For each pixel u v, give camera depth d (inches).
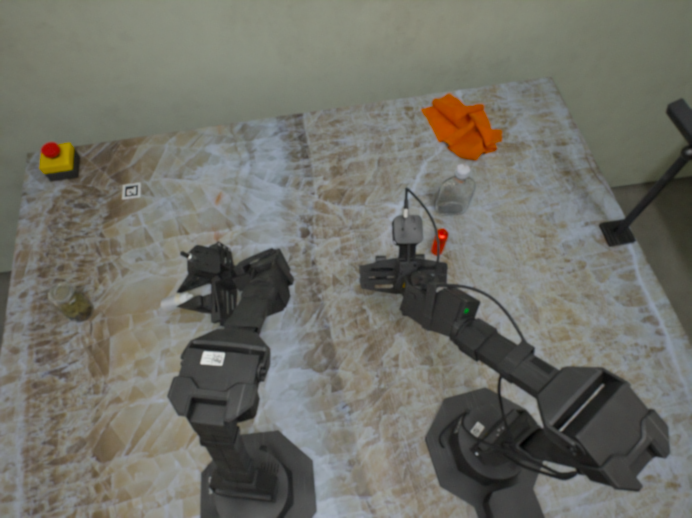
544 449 27.44
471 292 43.64
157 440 38.35
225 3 46.00
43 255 45.82
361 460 37.52
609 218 46.89
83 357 41.40
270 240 46.25
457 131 50.62
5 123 54.01
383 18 49.90
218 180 49.43
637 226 81.63
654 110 68.99
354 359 41.05
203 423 22.63
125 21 46.04
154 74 51.50
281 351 41.43
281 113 58.88
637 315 42.49
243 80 53.89
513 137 51.45
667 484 36.52
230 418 22.03
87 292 44.08
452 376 40.31
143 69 50.78
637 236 80.78
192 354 24.03
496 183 48.86
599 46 57.41
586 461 21.84
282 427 38.67
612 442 21.47
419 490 36.54
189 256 32.05
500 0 50.16
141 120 56.55
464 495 36.02
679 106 35.82
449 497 36.31
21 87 50.43
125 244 46.24
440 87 59.16
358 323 42.46
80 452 38.02
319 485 36.77
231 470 28.08
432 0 48.99
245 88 54.87
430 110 53.11
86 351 41.63
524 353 25.26
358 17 49.38
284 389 40.00
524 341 25.63
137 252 45.85
